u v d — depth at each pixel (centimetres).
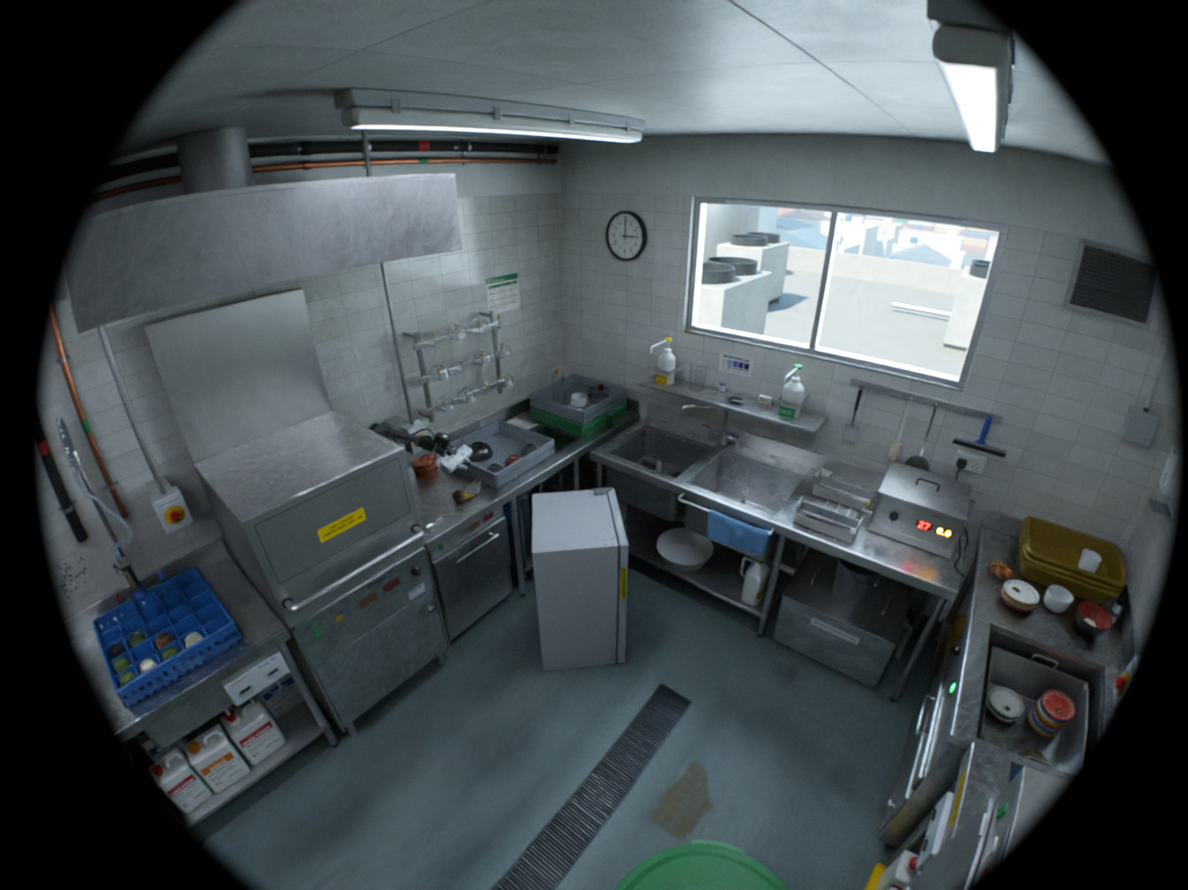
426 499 265.6
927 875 106.5
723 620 300.8
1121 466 196.9
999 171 189.2
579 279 352.0
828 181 234.2
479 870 181.3
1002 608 193.4
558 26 70.9
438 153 252.6
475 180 276.1
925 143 202.6
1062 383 203.4
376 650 223.8
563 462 303.2
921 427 251.1
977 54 44.2
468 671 268.0
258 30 56.3
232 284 120.2
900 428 258.1
